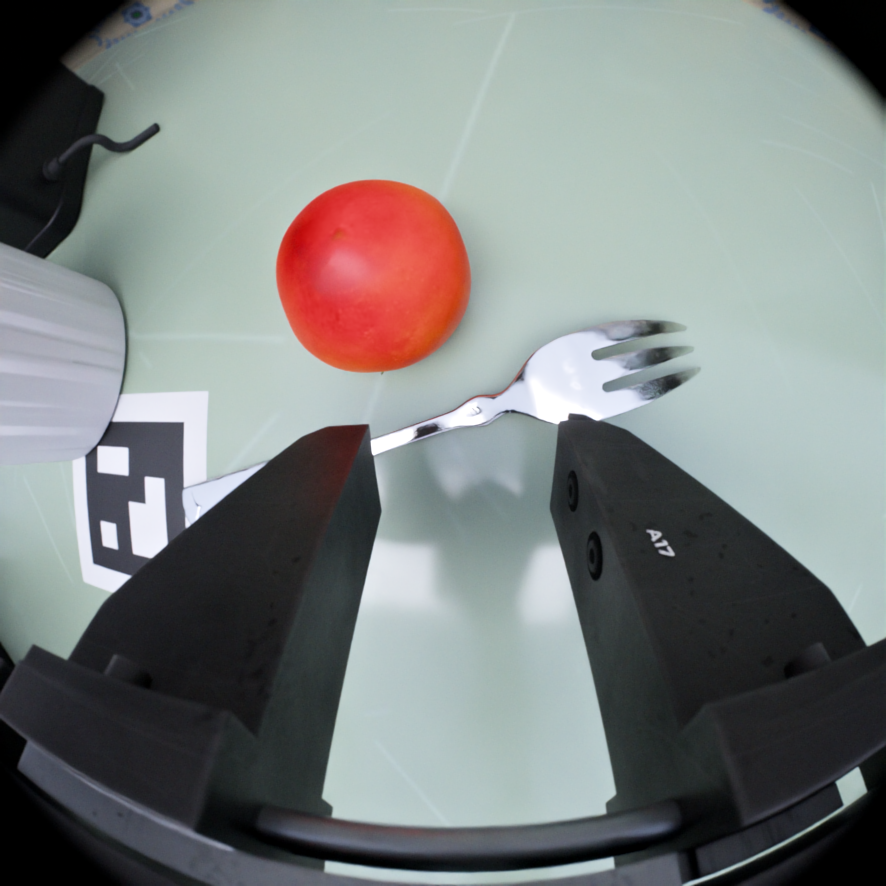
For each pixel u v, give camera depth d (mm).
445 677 139
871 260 120
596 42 127
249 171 140
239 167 140
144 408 145
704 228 128
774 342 127
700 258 129
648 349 113
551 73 130
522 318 134
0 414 83
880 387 122
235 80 140
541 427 135
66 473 151
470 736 139
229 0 140
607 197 131
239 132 140
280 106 139
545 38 129
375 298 91
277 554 58
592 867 137
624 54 127
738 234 127
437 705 139
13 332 81
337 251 86
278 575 54
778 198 124
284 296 97
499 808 139
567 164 131
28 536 155
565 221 132
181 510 144
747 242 127
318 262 87
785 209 124
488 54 132
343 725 142
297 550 59
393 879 144
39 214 121
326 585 61
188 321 143
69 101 115
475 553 137
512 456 135
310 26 137
